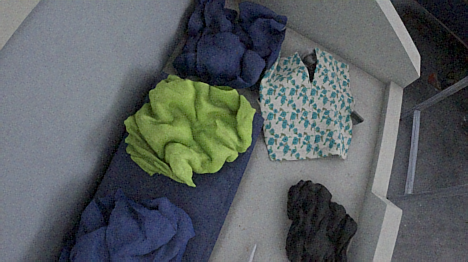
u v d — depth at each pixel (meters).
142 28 0.486
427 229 1.631
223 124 0.528
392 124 0.711
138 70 0.554
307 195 0.597
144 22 0.483
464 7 1.202
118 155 0.539
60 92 0.332
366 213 0.622
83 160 0.471
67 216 0.477
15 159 0.285
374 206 0.601
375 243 0.532
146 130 0.495
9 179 0.283
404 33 0.644
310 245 0.553
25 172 0.313
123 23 0.414
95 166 0.532
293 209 0.610
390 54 0.674
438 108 1.957
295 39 0.783
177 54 0.712
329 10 0.658
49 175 0.374
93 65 0.385
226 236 0.595
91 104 0.426
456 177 1.792
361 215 0.640
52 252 0.454
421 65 2.066
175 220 0.427
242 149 0.538
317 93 0.697
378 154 0.681
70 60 0.325
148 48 0.554
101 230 0.408
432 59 2.119
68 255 0.387
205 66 0.619
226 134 0.507
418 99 1.944
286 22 0.703
